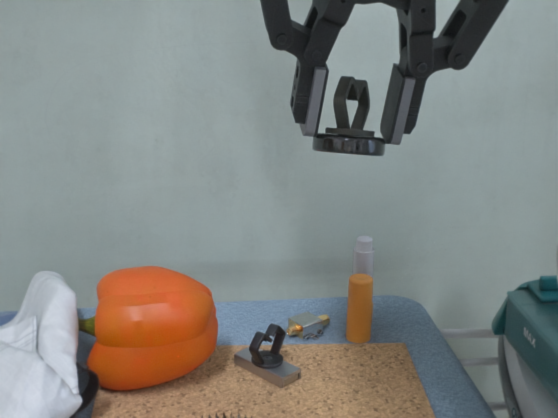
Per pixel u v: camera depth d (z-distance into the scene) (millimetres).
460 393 637
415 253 831
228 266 810
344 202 806
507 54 783
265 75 760
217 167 780
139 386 616
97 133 756
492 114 799
